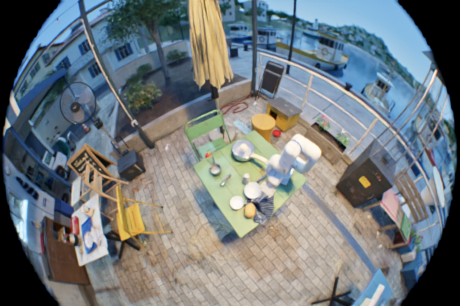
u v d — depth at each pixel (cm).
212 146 160.7
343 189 144.4
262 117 192.0
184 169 197.1
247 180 94.5
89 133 302.2
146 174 196.0
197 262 122.4
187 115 242.9
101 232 75.3
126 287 87.9
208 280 108.9
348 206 138.3
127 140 194.4
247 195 92.3
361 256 89.4
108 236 104.0
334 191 155.3
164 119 218.0
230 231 143.4
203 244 135.5
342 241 112.9
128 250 124.3
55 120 234.3
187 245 134.7
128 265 110.6
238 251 128.8
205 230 145.5
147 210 161.1
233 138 217.8
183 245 134.6
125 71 382.3
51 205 92.7
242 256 125.0
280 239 131.9
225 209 90.6
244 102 280.8
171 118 225.8
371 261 76.9
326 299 67.7
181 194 174.3
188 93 272.6
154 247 131.2
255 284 103.1
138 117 244.0
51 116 206.7
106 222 145.4
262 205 83.6
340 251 105.8
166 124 227.4
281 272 108.0
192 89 281.9
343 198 146.7
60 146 193.8
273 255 121.8
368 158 95.4
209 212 158.5
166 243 135.4
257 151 117.1
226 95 263.9
